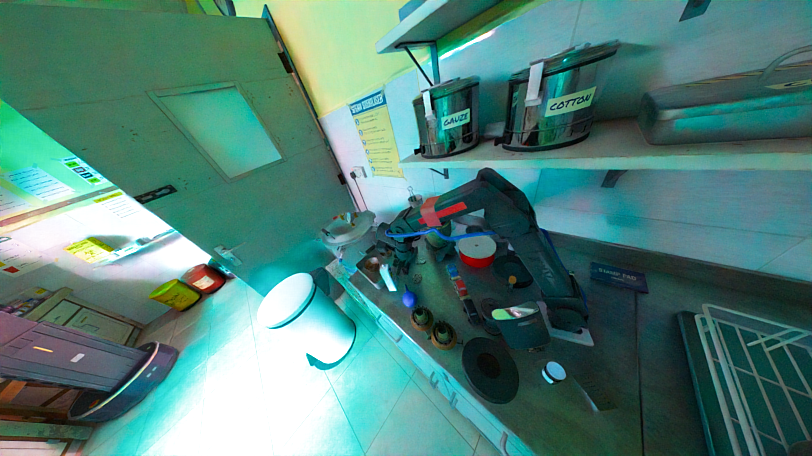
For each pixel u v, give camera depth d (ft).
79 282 6.187
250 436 3.510
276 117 3.508
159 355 5.120
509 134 1.242
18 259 5.368
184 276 7.364
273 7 2.904
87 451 4.145
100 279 6.472
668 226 1.359
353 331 4.509
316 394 3.762
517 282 1.688
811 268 1.068
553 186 1.710
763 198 1.042
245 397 4.112
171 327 6.912
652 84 1.068
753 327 1.122
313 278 3.586
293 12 2.683
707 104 0.686
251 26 2.990
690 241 1.329
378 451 2.885
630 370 1.124
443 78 1.807
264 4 2.964
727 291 1.290
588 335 1.281
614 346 1.229
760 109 0.629
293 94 3.637
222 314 6.674
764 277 1.171
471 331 1.549
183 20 2.487
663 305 1.328
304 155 4.042
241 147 3.260
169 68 2.485
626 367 1.138
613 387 1.089
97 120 2.185
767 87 0.654
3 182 4.993
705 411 0.937
